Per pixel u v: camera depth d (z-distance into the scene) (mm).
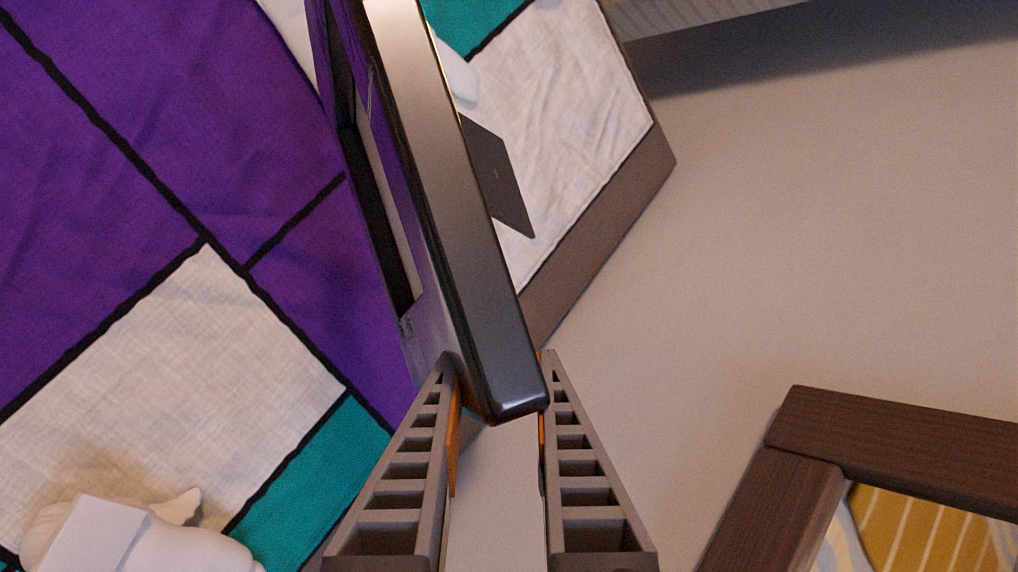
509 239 606
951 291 477
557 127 637
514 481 551
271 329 471
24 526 386
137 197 412
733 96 834
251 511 470
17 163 373
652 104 930
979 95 611
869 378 459
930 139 601
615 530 137
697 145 792
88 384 402
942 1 755
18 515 383
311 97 480
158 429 428
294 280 480
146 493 426
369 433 526
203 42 431
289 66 468
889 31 765
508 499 540
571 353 632
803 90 764
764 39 904
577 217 661
